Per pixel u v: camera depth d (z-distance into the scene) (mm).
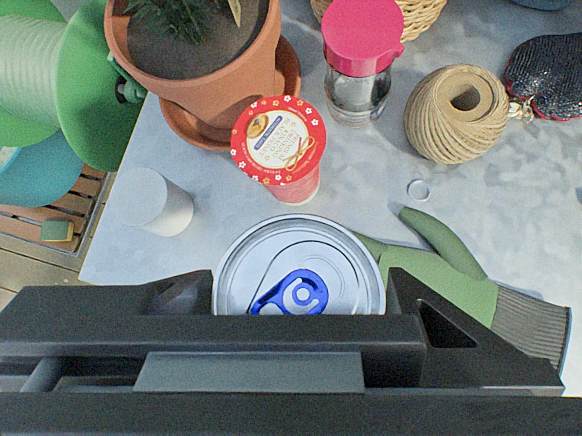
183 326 75
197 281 115
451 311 108
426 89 320
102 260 392
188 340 72
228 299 122
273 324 74
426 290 116
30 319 78
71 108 648
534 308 312
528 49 374
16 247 1359
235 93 311
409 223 349
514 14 399
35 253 1345
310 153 274
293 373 67
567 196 352
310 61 415
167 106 394
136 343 72
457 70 316
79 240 1309
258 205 385
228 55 294
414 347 69
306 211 378
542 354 301
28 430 58
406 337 70
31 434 58
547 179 358
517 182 360
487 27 399
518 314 311
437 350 96
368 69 292
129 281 383
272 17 276
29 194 1207
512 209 355
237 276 123
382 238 363
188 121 408
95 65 677
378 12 285
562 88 359
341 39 284
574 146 361
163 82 274
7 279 1335
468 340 101
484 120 304
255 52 273
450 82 318
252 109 288
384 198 372
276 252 124
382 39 280
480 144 316
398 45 277
